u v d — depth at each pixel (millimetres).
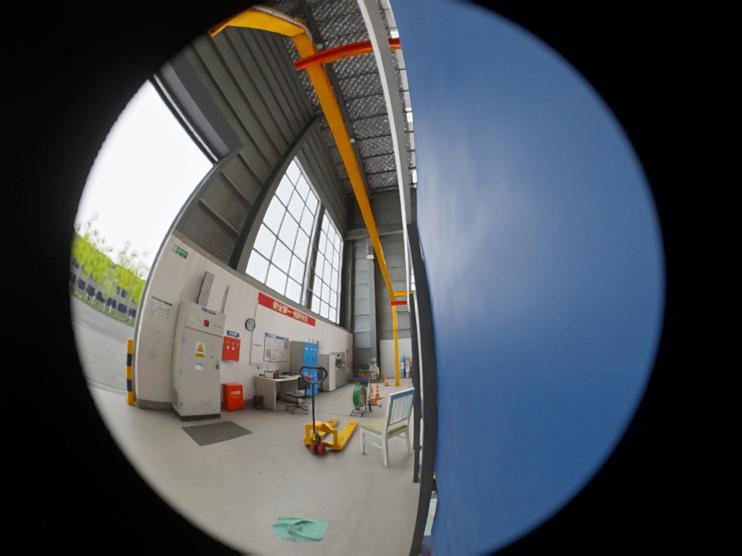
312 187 8575
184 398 1272
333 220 11959
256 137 4194
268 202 4485
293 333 5288
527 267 99
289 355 4871
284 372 4393
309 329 6309
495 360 151
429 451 434
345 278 12777
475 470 126
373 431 1618
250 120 3670
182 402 1208
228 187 3517
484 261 176
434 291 540
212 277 2532
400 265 12461
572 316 54
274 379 3249
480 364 192
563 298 62
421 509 295
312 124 7177
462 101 108
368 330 11157
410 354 9975
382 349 10463
